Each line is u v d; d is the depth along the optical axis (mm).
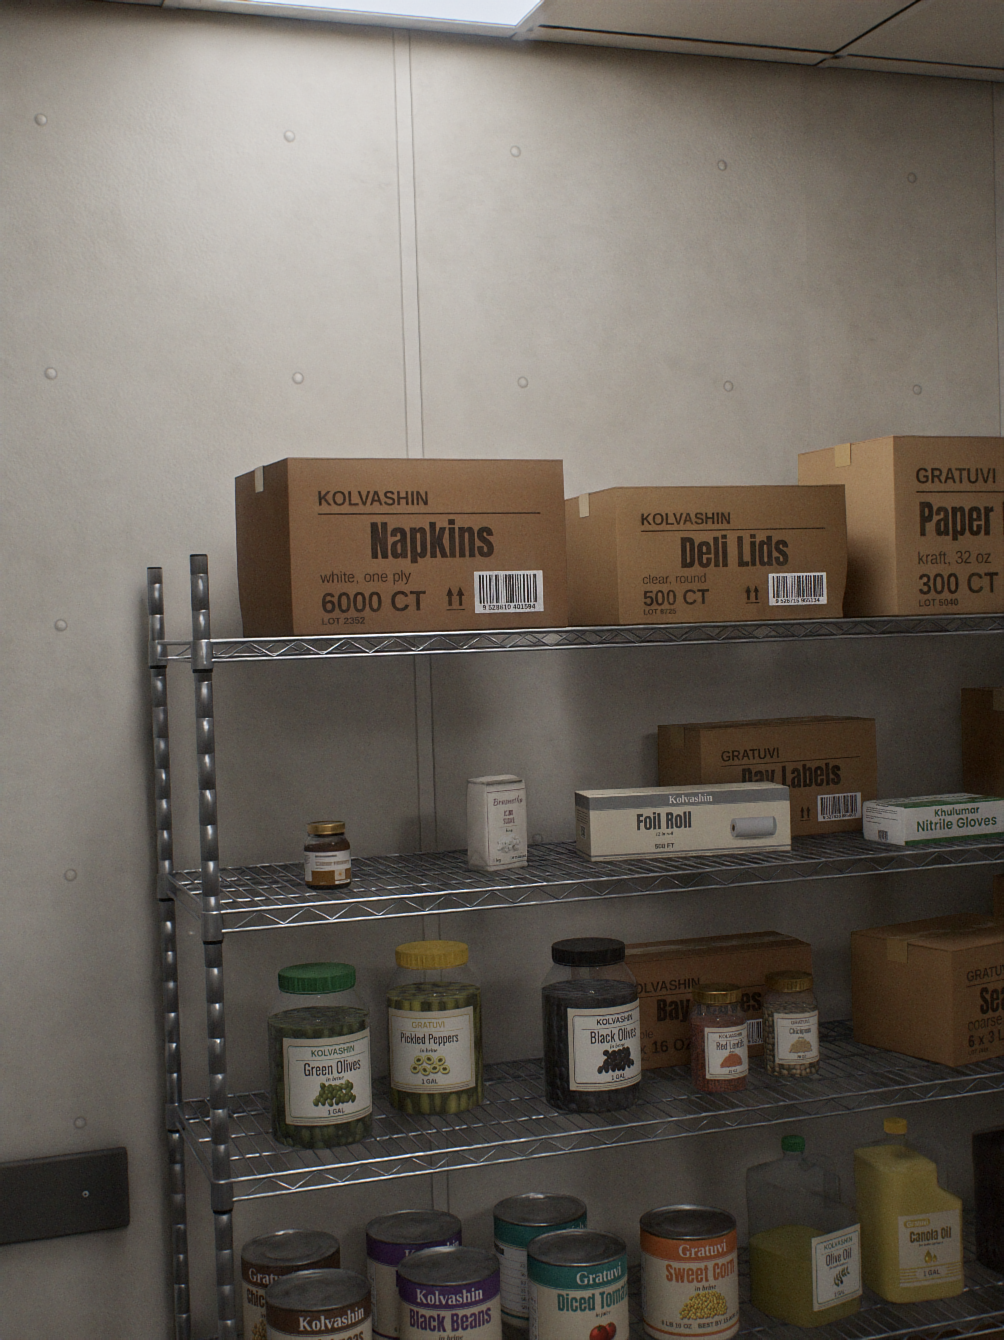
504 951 3050
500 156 3023
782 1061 2843
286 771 2912
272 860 2907
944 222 3332
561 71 3060
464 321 3006
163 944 2803
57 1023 2791
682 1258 2750
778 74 3206
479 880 2624
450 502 2565
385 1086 2980
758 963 2988
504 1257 2862
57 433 2776
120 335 2807
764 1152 3233
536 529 2619
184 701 2852
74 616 2790
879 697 3301
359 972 2961
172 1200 2816
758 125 3193
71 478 2785
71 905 2796
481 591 2585
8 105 2742
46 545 2773
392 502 2529
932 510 2851
